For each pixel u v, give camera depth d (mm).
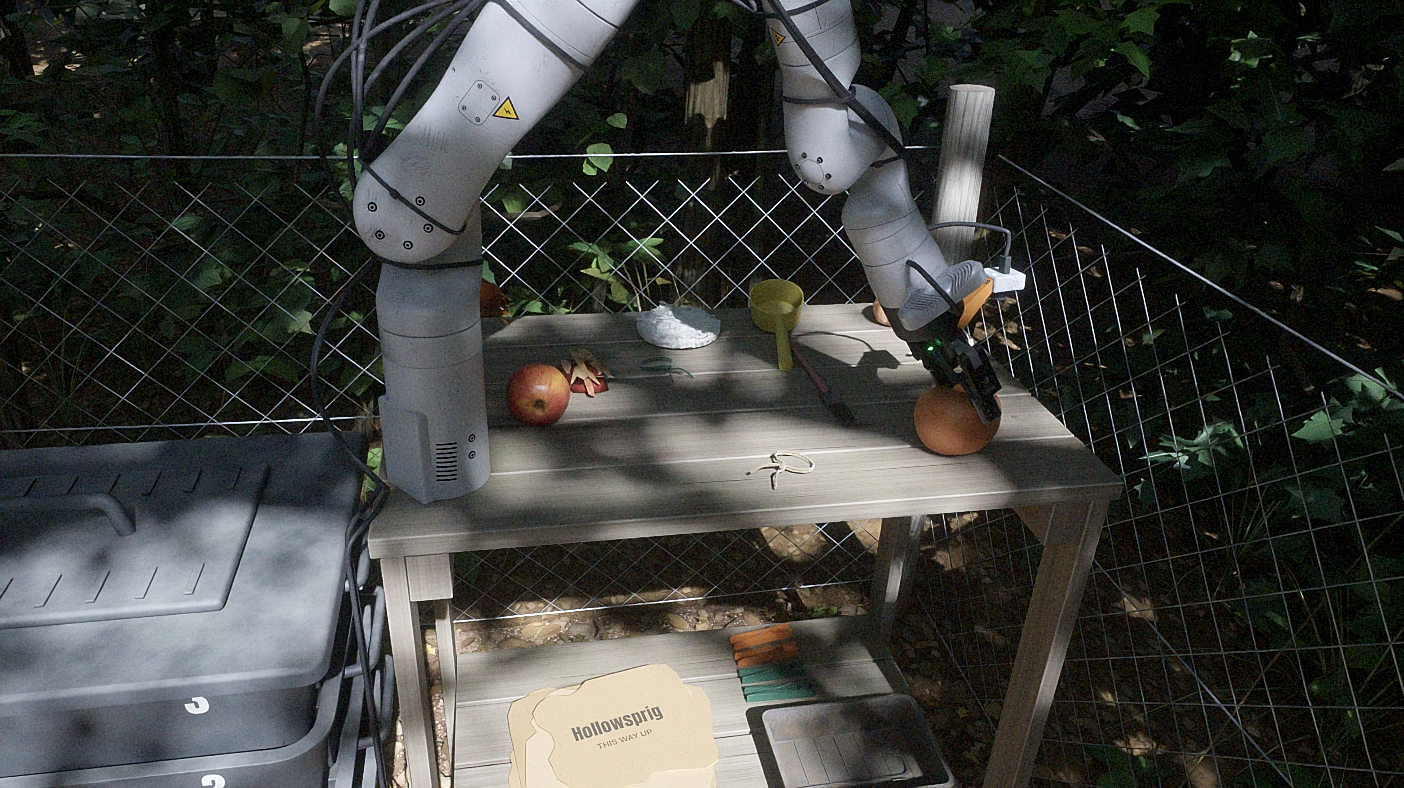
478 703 1493
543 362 1228
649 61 1870
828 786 1373
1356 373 1717
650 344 1287
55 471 1064
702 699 1506
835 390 1190
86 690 791
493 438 1061
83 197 2389
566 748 1395
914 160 910
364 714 1235
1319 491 1452
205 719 861
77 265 1789
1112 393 1998
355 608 930
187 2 1815
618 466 1025
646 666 1544
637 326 1304
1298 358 1826
